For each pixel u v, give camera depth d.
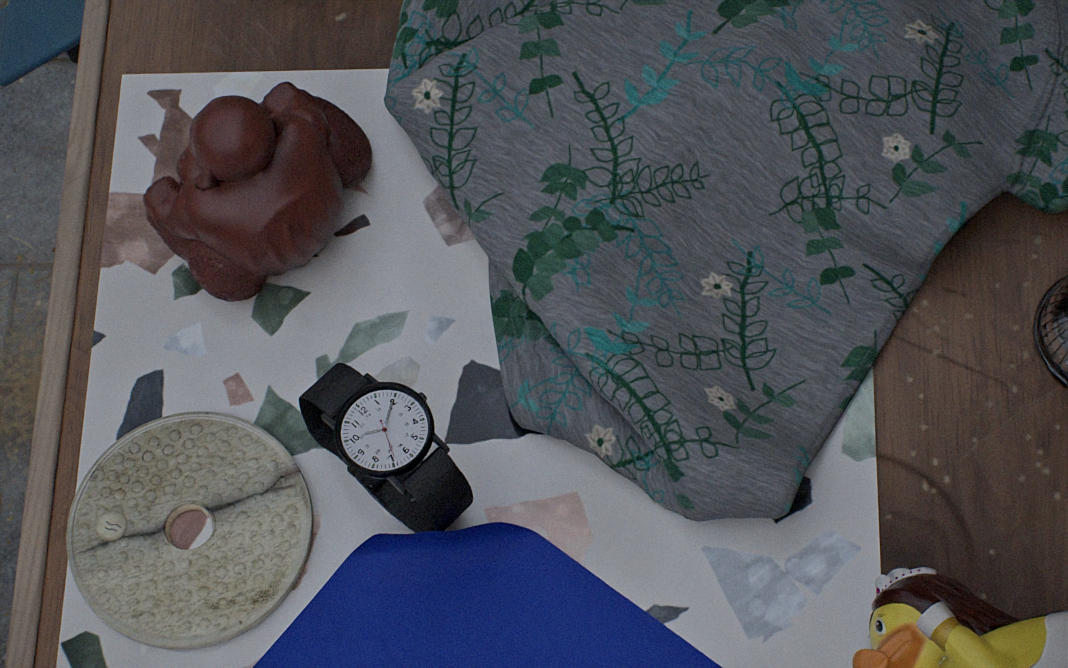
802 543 0.923
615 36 0.989
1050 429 0.937
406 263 0.986
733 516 0.912
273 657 0.918
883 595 0.879
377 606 0.924
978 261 0.970
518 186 0.971
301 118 0.966
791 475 0.904
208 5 1.049
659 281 0.956
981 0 1.010
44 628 0.933
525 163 0.975
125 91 1.031
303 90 0.988
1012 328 0.956
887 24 0.986
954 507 0.927
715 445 0.908
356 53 1.033
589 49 0.987
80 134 1.027
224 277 0.963
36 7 1.143
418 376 0.965
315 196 0.955
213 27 1.044
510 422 0.953
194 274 0.972
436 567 0.928
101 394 0.972
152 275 0.993
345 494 0.945
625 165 0.967
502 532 0.924
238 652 0.921
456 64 0.985
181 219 0.955
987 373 0.949
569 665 0.909
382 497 0.940
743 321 0.954
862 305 0.958
